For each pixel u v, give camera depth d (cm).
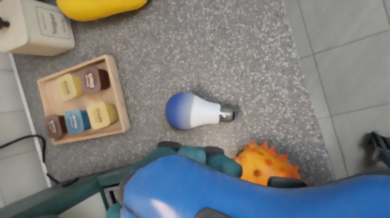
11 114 56.5
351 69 108.8
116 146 50.0
